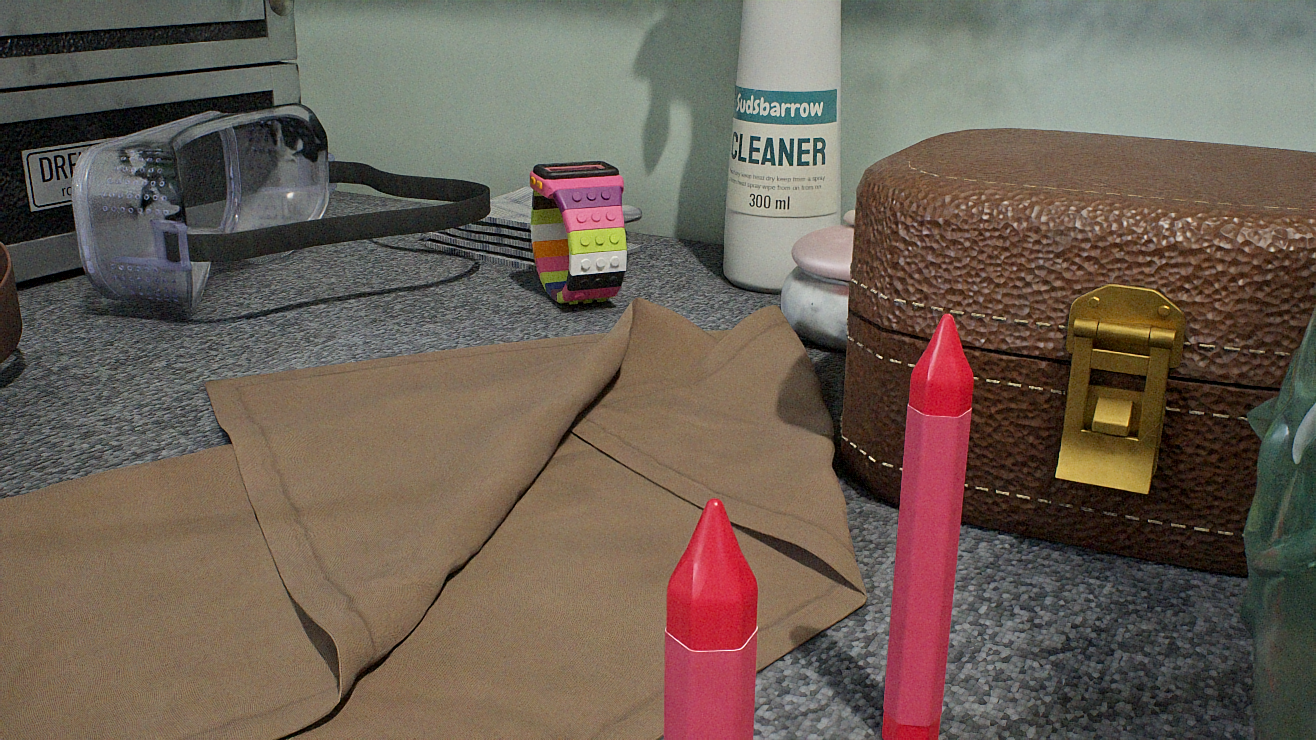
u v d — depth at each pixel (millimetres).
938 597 262
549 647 314
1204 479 344
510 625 323
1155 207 335
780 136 601
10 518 367
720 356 507
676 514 386
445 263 680
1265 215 326
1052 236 342
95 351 533
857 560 361
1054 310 348
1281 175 371
